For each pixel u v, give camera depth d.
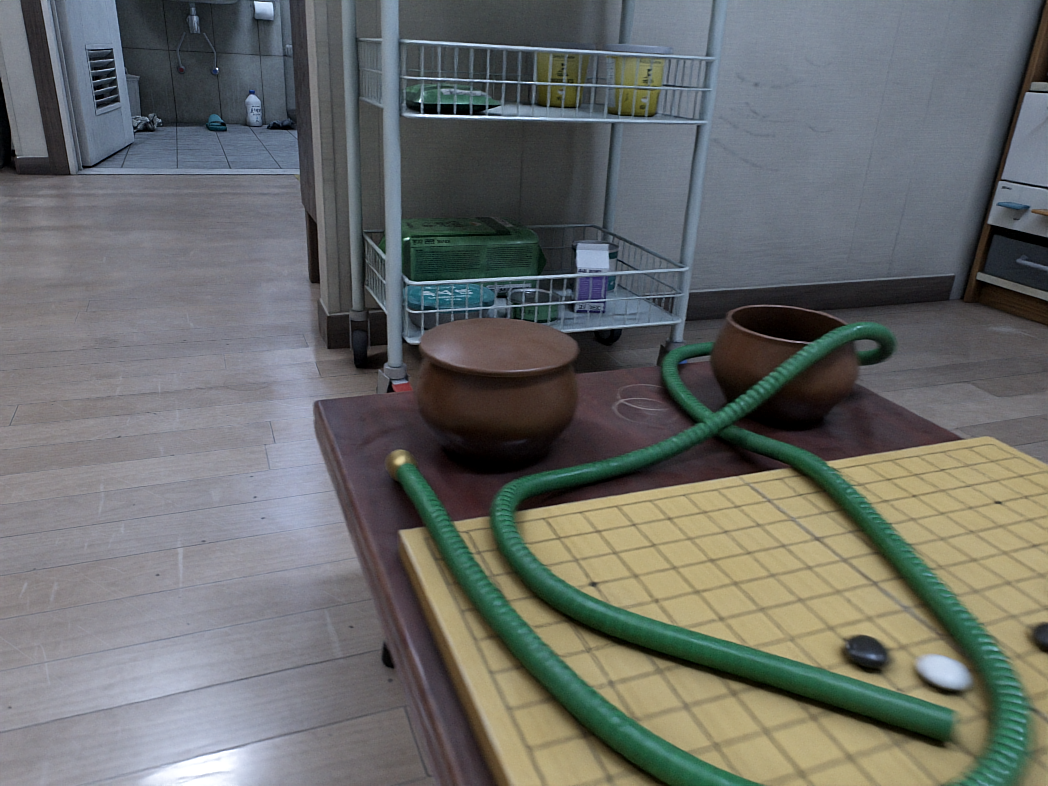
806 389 0.614
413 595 0.425
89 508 0.935
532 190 1.490
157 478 1.005
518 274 1.317
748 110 1.593
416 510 0.502
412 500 0.473
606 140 1.507
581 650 0.367
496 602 0.374
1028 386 1.463
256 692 0.686
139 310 1.600
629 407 0.667
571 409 0.554
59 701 0.667
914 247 1.891
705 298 1.719
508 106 1.251
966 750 0.326
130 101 4.524
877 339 0.640
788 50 1.575
